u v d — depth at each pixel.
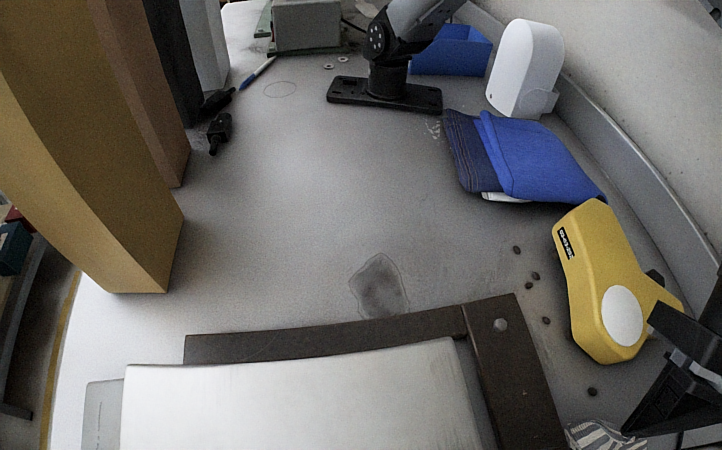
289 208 0.350
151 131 0.290
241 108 0.473
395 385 0.166
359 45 0.647
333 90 0.492
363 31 0.640
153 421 0.137
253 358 0.235
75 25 0.135
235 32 0.704
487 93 0.528
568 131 0.492
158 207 0.271
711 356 0.097
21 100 0.102
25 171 0.133
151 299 0.268
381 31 0.378
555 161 0.376
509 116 0.493
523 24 0.404
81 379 0.205
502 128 0.412
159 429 0.135
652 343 0.255
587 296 0.247
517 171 0.351
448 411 0.156
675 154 0.318
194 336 0.240
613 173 0.411
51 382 0.799
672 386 0.146
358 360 0.174
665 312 0.149
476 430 0.149
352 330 0.256
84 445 0.146
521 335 0.256
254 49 0.626
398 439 0.146
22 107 0.104
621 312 0.230
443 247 0.328
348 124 0.453
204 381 0.157
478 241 0.334
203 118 0.455
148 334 0.246
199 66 0.468
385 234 0.334
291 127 0.443
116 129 0.199
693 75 0.263
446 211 0.359
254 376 0.163
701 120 0.267
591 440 0.189
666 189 0.316
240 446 0.137
